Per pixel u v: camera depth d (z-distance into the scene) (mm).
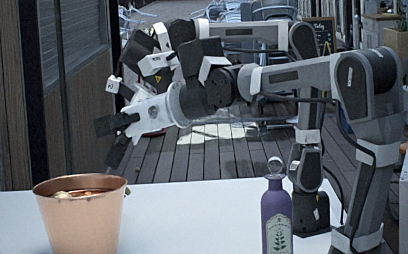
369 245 1188
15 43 4323
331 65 1170
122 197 1796
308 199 1870
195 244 1874
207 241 1890
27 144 4418
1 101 4369
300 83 1227
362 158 1151
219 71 1337
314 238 1858
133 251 1852
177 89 1447
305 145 1865
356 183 1172
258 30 1798
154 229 2007
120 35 8503
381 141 1129
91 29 6757
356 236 1185
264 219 1614
